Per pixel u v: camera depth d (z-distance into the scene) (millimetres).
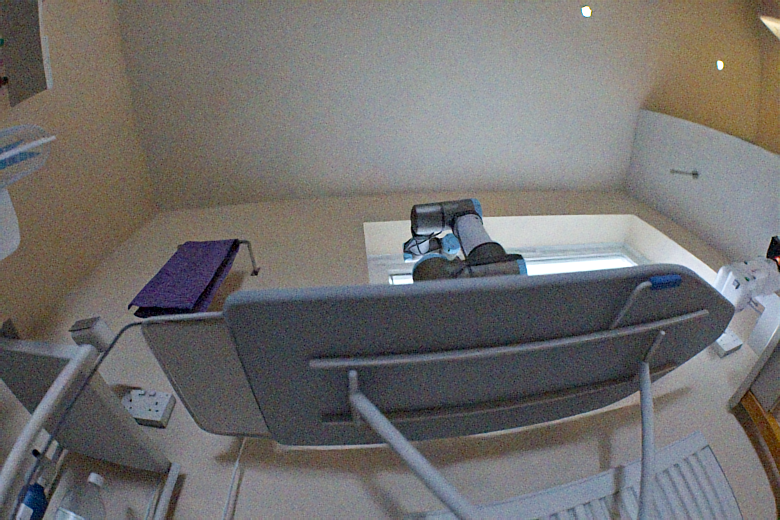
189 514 491
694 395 570
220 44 1537
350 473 580
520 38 1517
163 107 1695
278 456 617
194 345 446
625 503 355
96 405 414
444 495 314
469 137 1827
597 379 510
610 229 1664
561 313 419
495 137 1823
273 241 1515
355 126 1799
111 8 1298
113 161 1541
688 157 1321
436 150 1870
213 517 492
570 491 406
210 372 476
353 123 1790
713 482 301
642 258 1548
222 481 561
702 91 1509
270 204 1978
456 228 682
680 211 1447
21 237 942
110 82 1436
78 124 1239
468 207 756
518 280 397
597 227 1658
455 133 1817
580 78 1605
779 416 357
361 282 1176
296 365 459
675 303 423
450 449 608
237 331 425
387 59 1609
